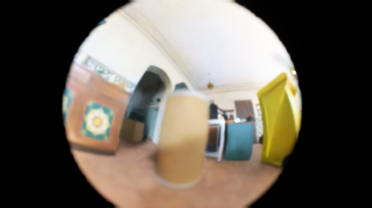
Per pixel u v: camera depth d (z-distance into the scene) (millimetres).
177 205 121
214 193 201
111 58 523
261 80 1588
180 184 311
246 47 871
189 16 593
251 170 309
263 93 570
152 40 1197
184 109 528
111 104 452
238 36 709
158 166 418
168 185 301
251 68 1420
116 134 468
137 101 3179
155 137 1639
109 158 315
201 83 3164
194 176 370
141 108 2956
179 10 443
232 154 794
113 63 584
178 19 691
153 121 2006
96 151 233
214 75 2469
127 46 698
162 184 304
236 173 378
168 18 653
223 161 775
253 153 749
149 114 2294
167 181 325
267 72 1080
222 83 2795
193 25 829
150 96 2814
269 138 374
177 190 261
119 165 318
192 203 138
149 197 143
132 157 571
